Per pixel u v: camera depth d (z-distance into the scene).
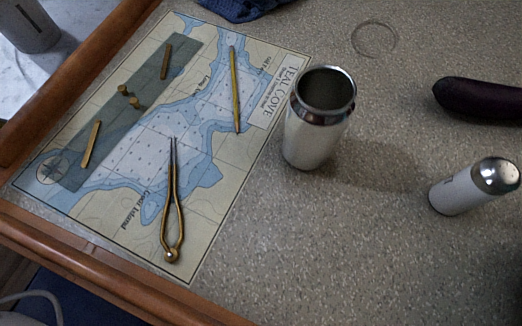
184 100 0.392
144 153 0.357
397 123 0.368
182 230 0.309
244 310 0.278
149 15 0.472
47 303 0.532
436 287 0.283
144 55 0.431
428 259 0.295
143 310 0.280
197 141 0.363
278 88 0.397
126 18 0.446
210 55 0.428
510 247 0.298
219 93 0.396
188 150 0.357
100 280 0.263
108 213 0.324
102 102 0.394
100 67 0.423
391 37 0.437
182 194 0.332
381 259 0.296
